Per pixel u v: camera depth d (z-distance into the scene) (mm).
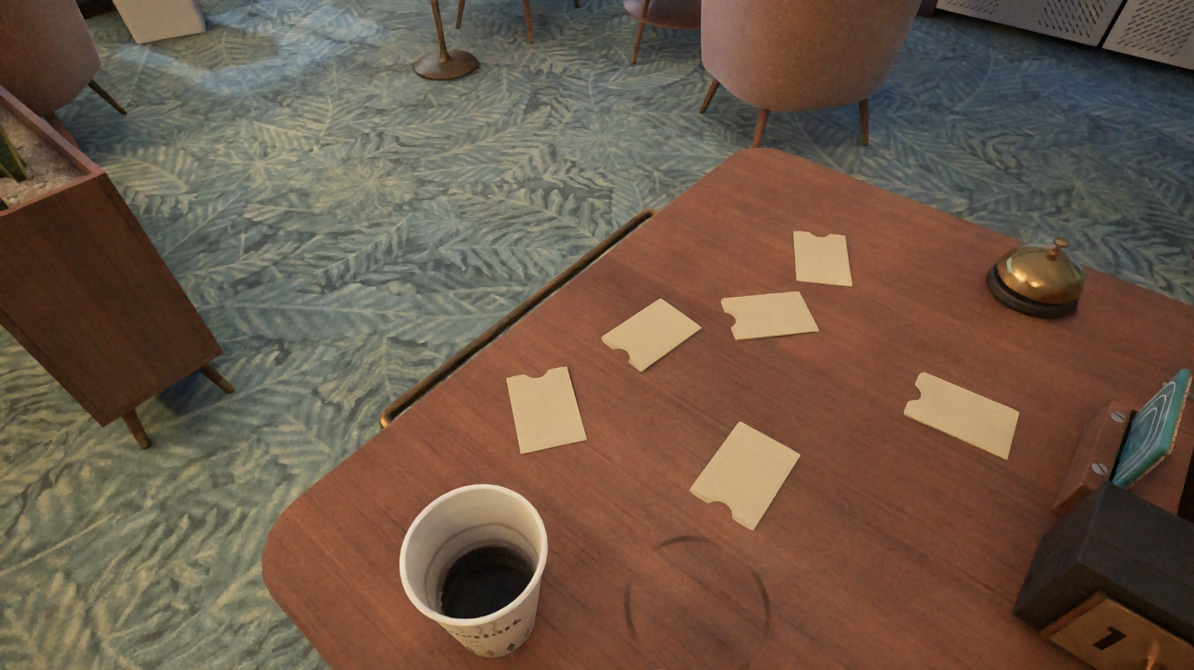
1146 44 2930
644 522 525
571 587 490
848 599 482
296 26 3450
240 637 1327
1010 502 534
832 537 515
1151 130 2638
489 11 3562
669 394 614
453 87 2958
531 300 775
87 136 2696
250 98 2907
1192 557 407
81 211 1245
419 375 1797
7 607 1374
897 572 495
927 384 615
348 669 452
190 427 1685
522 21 3464
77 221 1248
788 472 553
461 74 3020
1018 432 581
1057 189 2366
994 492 540
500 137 2655
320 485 552
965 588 486
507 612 371
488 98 2883
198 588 1397
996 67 3037
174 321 1493
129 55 3227
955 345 652
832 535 516
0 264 1185
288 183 2445
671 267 738
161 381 1538
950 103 2808
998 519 524
